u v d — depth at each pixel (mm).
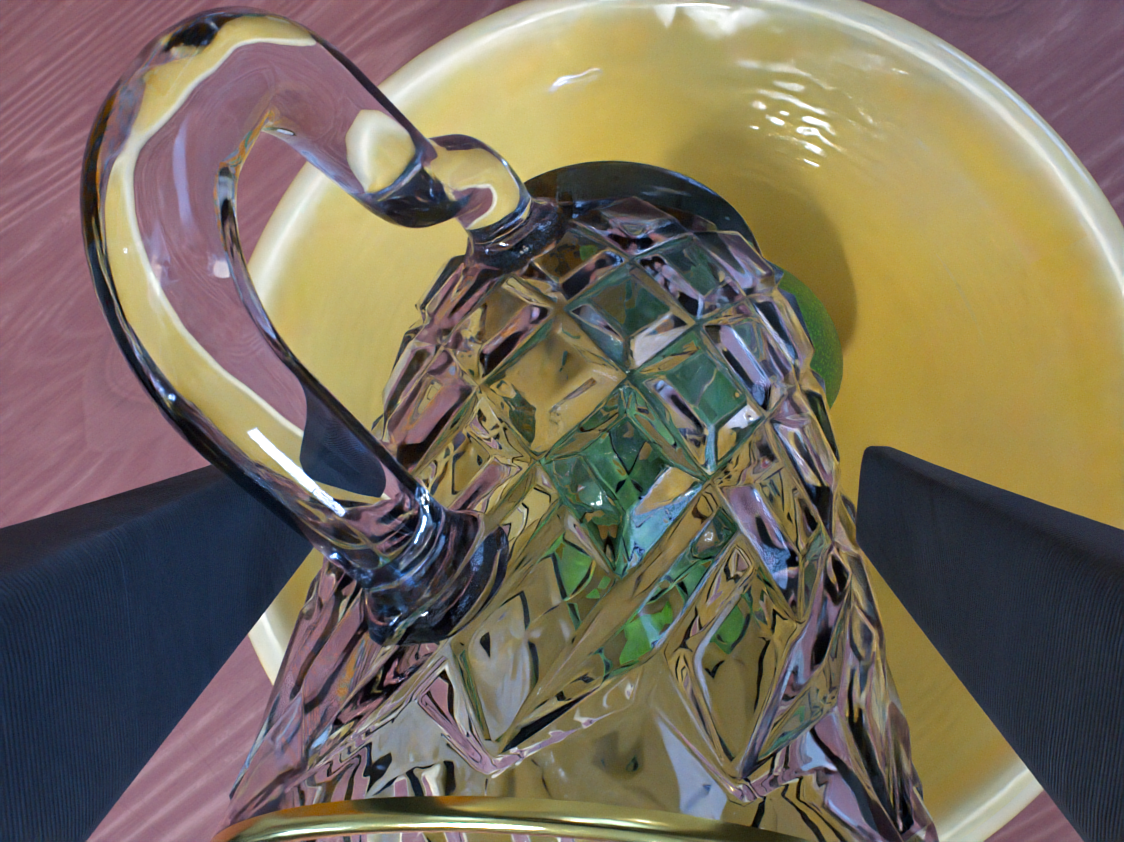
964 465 251
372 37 338
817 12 231
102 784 58
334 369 253
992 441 246
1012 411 242
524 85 246
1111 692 55
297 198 237
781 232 273
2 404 338
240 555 80
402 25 337
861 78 236
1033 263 232
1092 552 59
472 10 335
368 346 259
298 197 237
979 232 239
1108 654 55
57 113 346
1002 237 236
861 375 277
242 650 324
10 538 57
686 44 242
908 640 246
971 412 251
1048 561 63
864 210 256
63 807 54
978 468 248
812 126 249
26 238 343
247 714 322
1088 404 227
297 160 336
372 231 250
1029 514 69
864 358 275
